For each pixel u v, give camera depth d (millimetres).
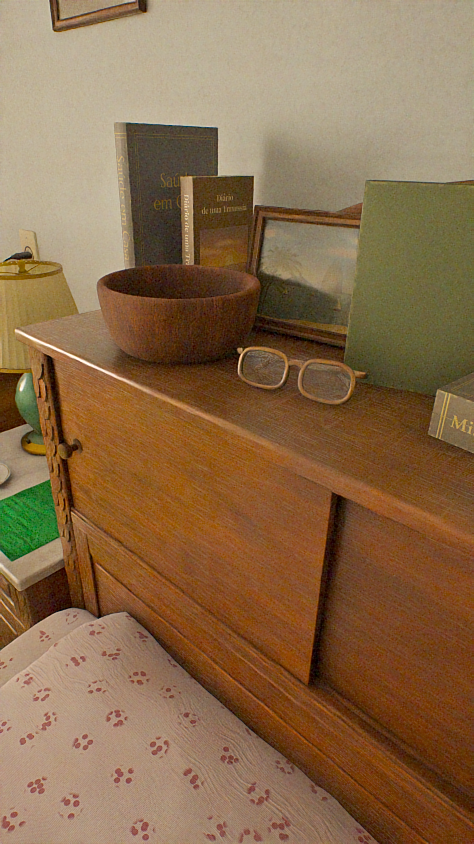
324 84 692
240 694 633
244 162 819
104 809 511
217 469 526
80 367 606
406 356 520
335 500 441
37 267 1155
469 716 430
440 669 435
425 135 629
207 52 799
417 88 618
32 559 909
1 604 1039
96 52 961
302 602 504
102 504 733
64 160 1135
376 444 435
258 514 506
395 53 622
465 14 563
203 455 535
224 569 577
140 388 537
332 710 520
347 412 487
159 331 553
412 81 619
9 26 1112
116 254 1119
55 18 992
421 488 379
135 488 654
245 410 487
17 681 658
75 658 676
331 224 622
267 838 503
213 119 832
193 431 533
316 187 749
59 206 1206
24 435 1266
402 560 424
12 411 1358
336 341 643
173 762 559
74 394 682
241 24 745
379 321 517
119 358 599
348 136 693
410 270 486
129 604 769
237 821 511
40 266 1152
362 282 508
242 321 584
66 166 1137
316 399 502
